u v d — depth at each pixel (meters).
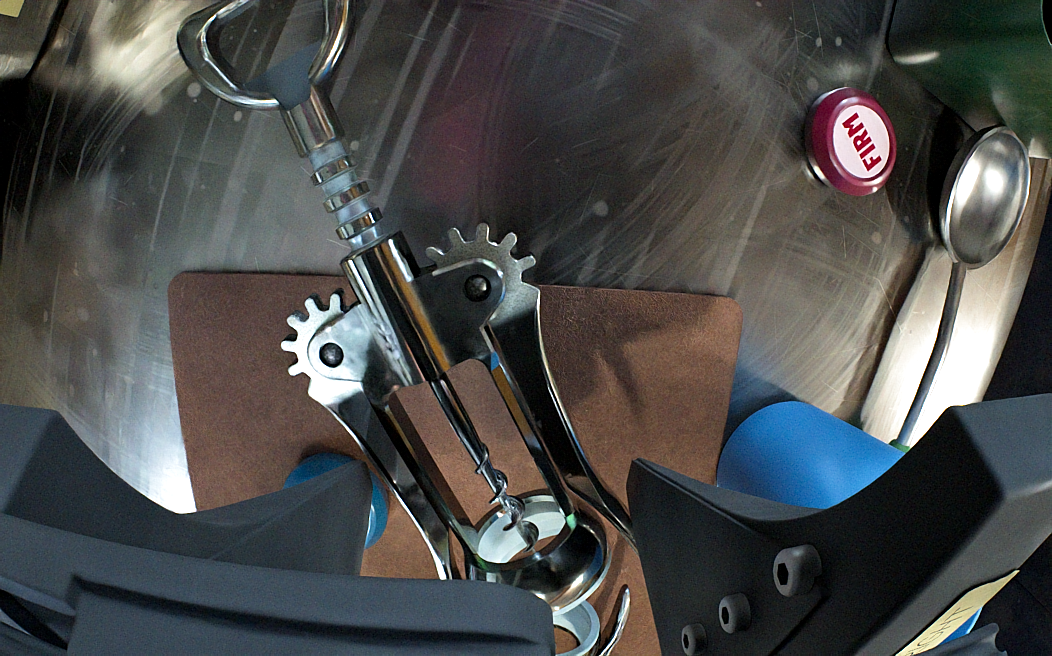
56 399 0.186
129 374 0.187
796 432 0.178
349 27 0.109
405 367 0.128
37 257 0.171
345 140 0.175
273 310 0.183
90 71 0.157
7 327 0.176
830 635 0.058
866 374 0.211
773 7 0.173
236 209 0.177
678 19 0.173
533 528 0.151
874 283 0.202
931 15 0.149
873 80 0.182
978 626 1.032
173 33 0.158
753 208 0.191
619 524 0.147
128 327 0.183
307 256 0.183
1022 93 0.133
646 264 0.193
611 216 0.188
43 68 0.152
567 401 0.199
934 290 0.205
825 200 0.192
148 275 0.179
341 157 0.117
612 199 0.187
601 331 0.194
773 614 0.071
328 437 0.196
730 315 0.196
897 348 0.209
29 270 0.172
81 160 0.165
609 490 0.148
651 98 0.179
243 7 0.107
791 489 0.154
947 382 0.216
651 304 0.193
